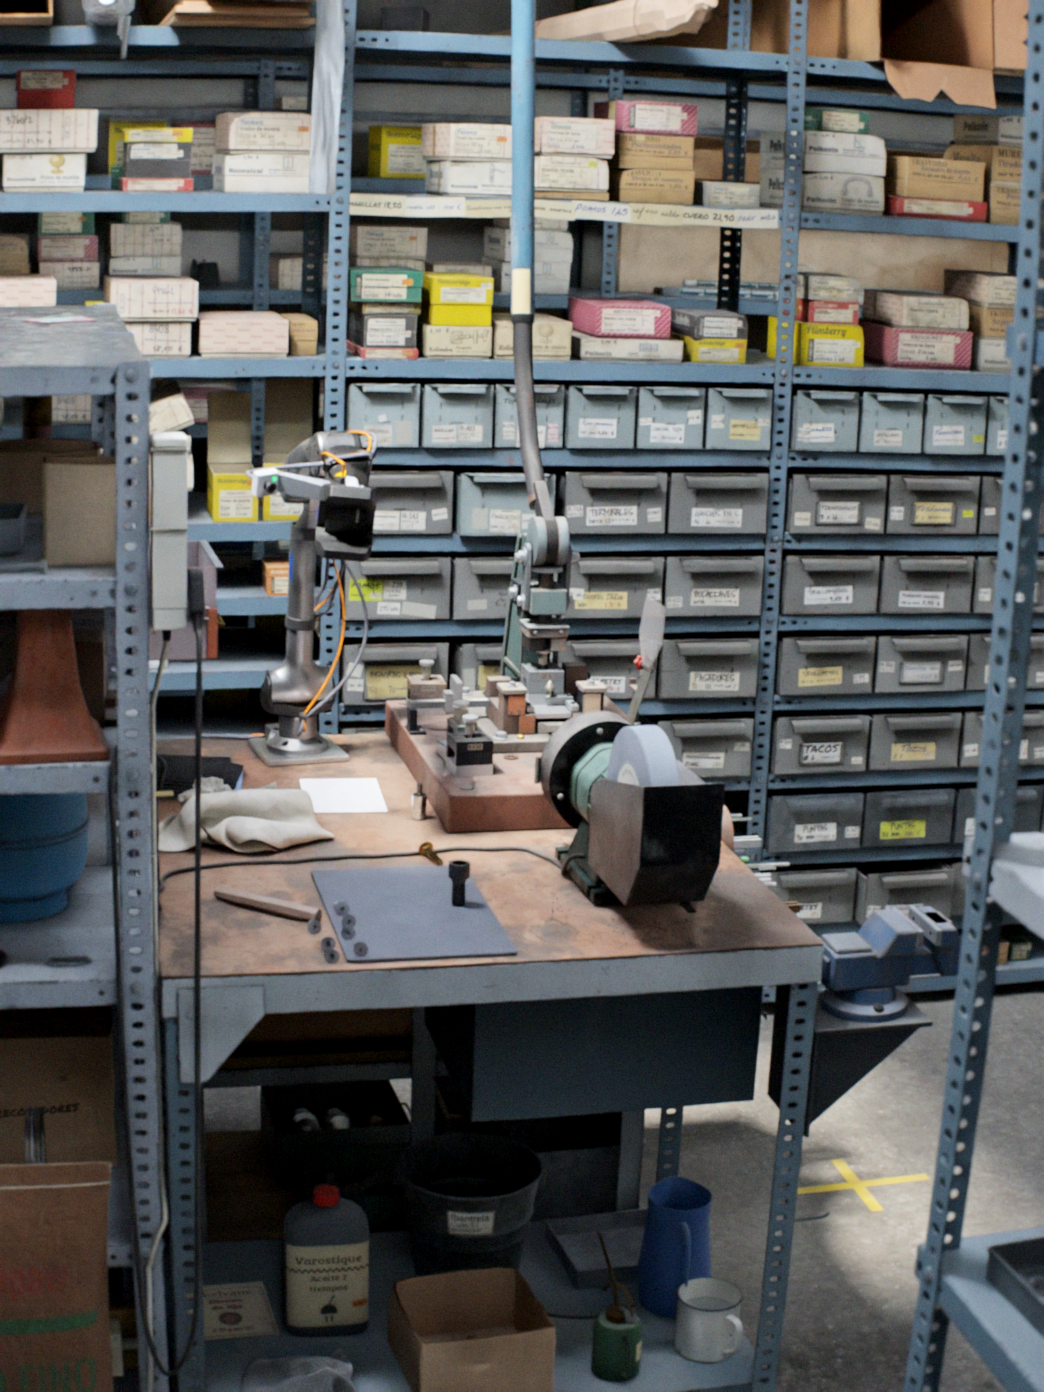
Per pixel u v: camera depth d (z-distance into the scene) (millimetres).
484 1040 2865
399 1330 2927
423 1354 2817
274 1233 3398
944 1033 4612
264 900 2800
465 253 5898
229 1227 3409
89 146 3894
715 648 4390
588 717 3061
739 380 4308
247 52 4300
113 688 2837
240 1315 3039
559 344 4207
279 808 3128
